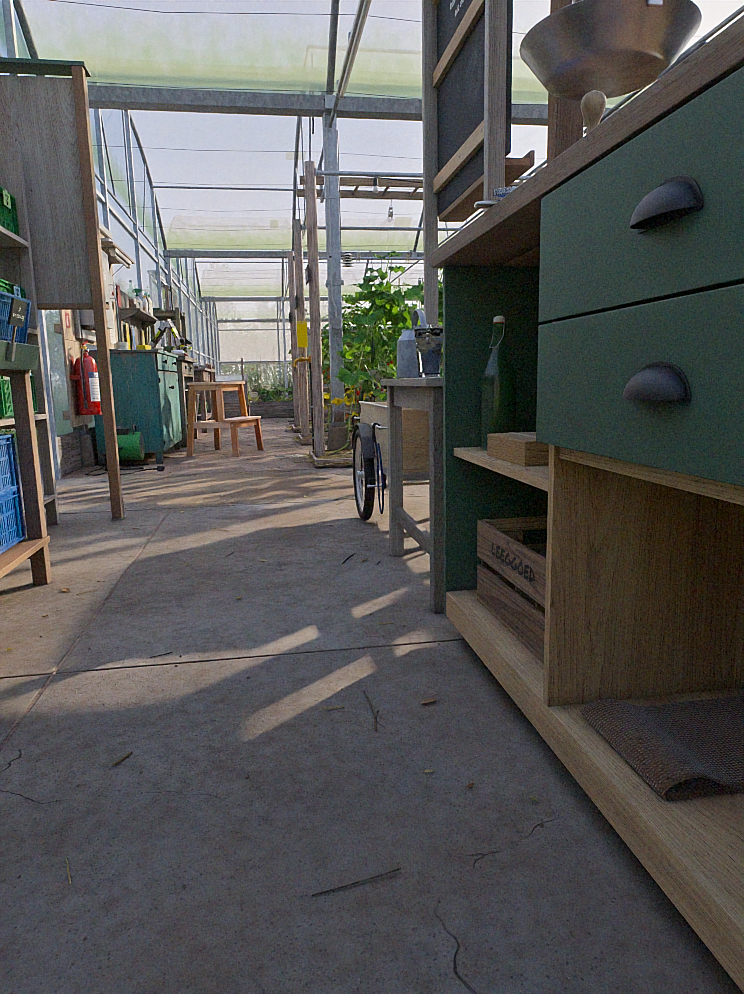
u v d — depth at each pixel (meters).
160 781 1.052
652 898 0.797
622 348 0.730
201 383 5.605
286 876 0.845
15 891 0.829
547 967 0.707
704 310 0.593
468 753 1.112
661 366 0.657
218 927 0.768
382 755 1.112
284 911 0.789
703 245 0.590
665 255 0.645
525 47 1.187
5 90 2.780
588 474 0.983
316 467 4.743
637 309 0.698
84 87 2.787
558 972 0.701
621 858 0.863
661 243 0.651
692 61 0.593
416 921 0.770
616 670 1.046
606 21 1.068
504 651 1.251
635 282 0.699
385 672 1.426
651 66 1.146
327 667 1.457
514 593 1.318
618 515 1.002
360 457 3.079
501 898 0.802
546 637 1.027
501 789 1.013
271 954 0.730
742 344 0.548
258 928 0.765
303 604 1.871
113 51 4.522
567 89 1.231
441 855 0.876
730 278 0.558
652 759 0.850
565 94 1.253
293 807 0.981
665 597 1.038
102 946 0.745
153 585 2.077
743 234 0.541
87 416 4.944
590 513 0.994
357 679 1.395
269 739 1.169
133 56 4.564
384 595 1.933
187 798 1.008
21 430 2.021
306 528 2.832
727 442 0.571
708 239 0.583
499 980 0.693
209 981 0.699
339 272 5.181
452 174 1.993
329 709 1.271
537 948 0.730
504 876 0.837
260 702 1.304
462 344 1.515
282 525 2.901
